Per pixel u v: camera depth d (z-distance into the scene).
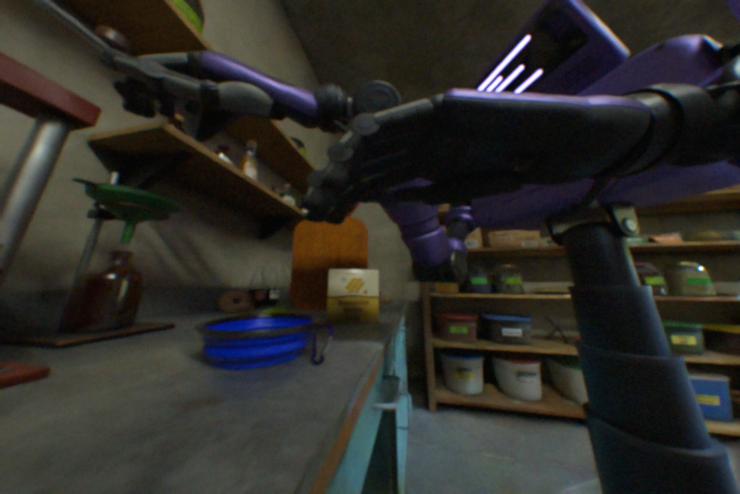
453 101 0.168
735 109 0.158
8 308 0.348
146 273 0.543
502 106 0.163
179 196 0.630
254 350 0.206
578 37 0.464
